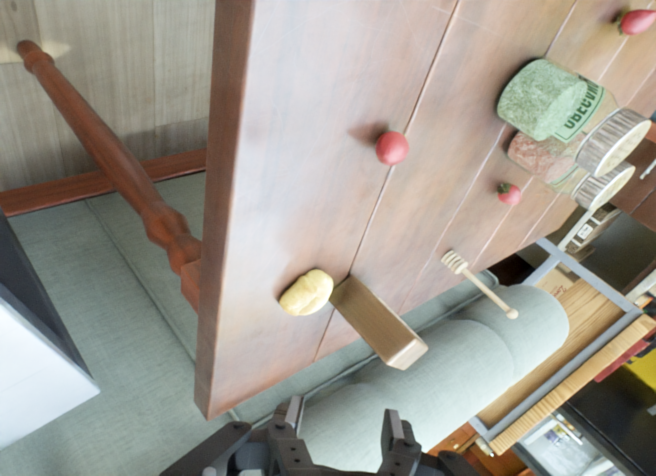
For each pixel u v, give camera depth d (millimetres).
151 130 1148
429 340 800
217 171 299
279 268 393
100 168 683
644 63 561
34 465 607
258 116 263
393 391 703
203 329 430
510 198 552
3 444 476
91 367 706
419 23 287
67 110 743
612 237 2844
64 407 494
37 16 846
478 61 352
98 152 686
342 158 337
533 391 1269
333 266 450
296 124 285
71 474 612
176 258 582
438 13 290
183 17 1001
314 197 350
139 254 862
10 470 591
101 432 642
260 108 259
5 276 552
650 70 590
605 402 2835
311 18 238
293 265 403
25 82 909
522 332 830
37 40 872
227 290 369
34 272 588
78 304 768
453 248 623
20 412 456
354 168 355
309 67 260
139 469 620
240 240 333
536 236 851
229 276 357
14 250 574
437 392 715
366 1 251
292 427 238
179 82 1102
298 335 518
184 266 562
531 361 834
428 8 282
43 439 638
